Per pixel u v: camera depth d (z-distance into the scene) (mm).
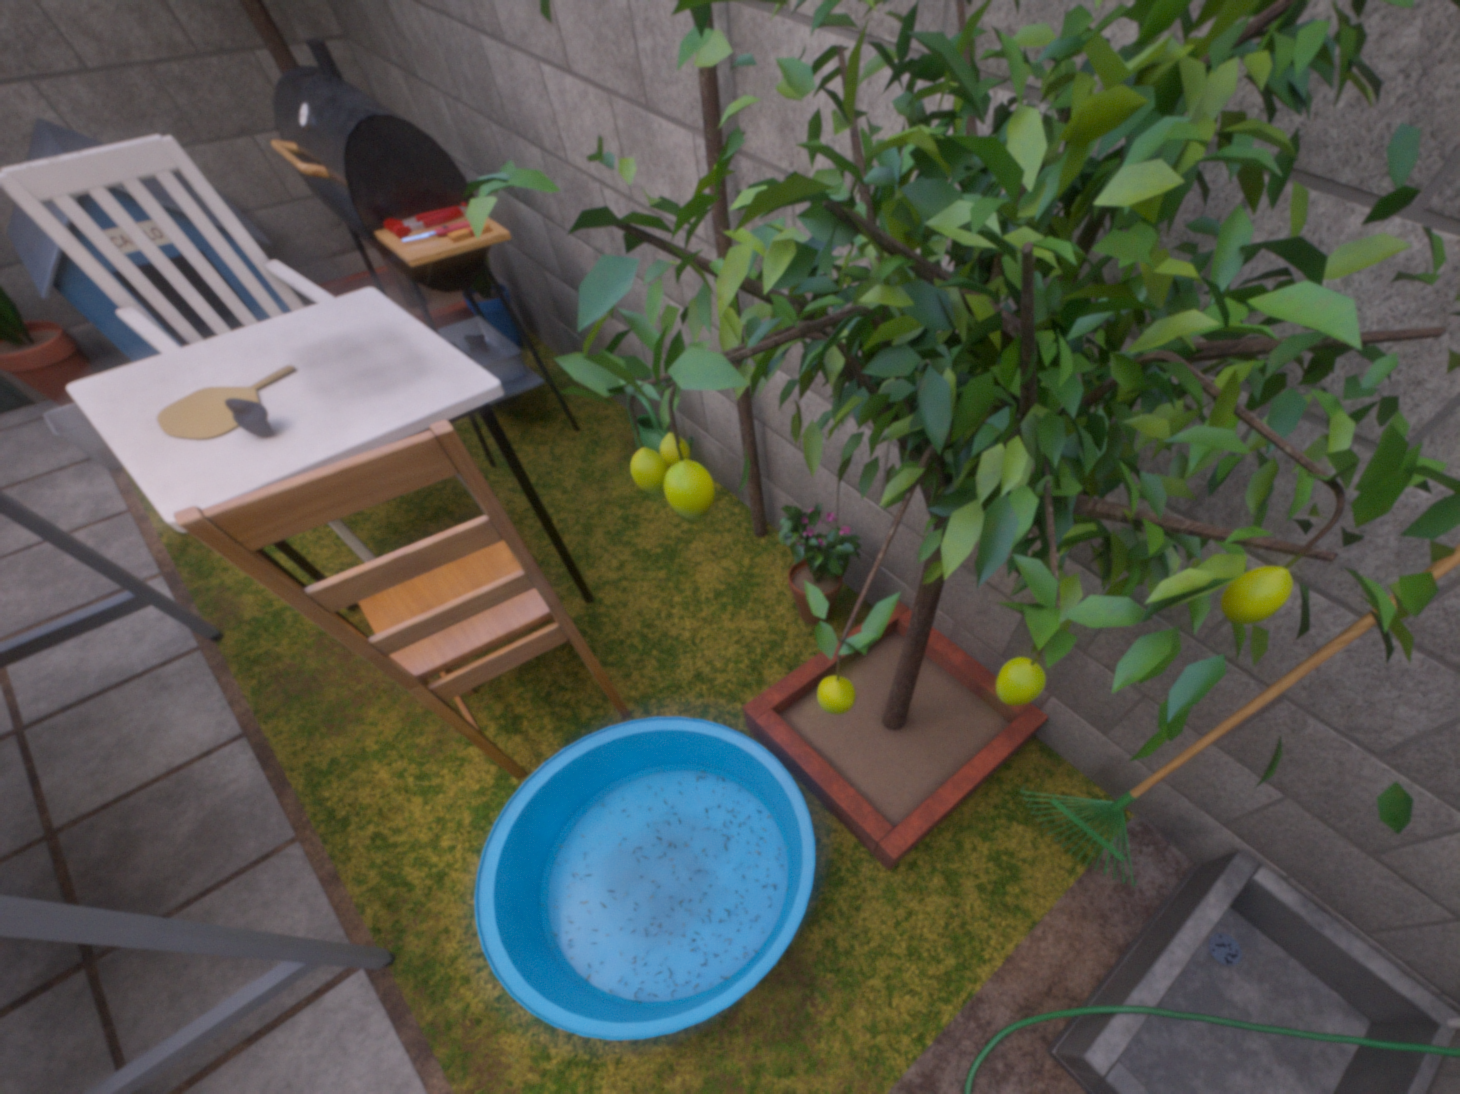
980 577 442
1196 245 619
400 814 1502
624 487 2171
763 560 1996
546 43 1402
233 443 1106
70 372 2113
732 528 2078
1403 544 770
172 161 1358
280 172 2328
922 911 1418
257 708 1647
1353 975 1238
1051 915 1424
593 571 1939
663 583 1934
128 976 1292
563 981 1255
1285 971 1336
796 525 1614
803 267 501
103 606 1536
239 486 1046
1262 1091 1214
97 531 1972
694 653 1792
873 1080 1237
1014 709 1569
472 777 1561
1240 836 1321
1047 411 506
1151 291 433
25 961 1300
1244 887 1321
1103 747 1483
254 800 1507
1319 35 397
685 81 1168
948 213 407
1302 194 547
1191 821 1410
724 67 1082
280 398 1182
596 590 1910
